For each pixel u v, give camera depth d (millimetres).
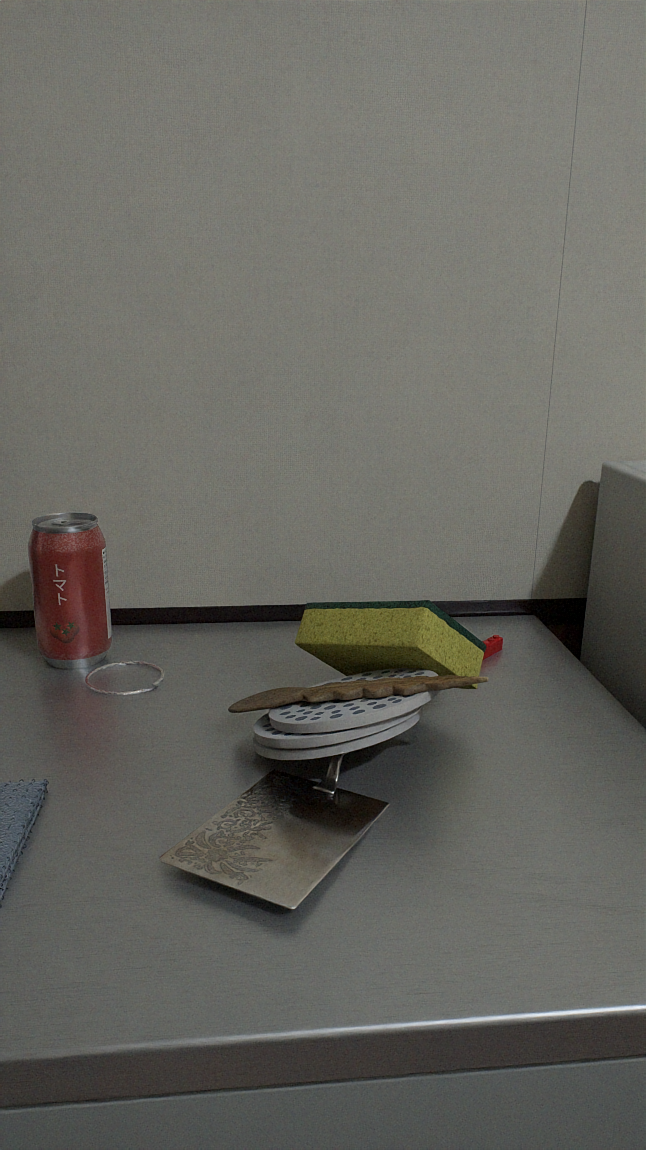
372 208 626
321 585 711
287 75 593
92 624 601
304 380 658
